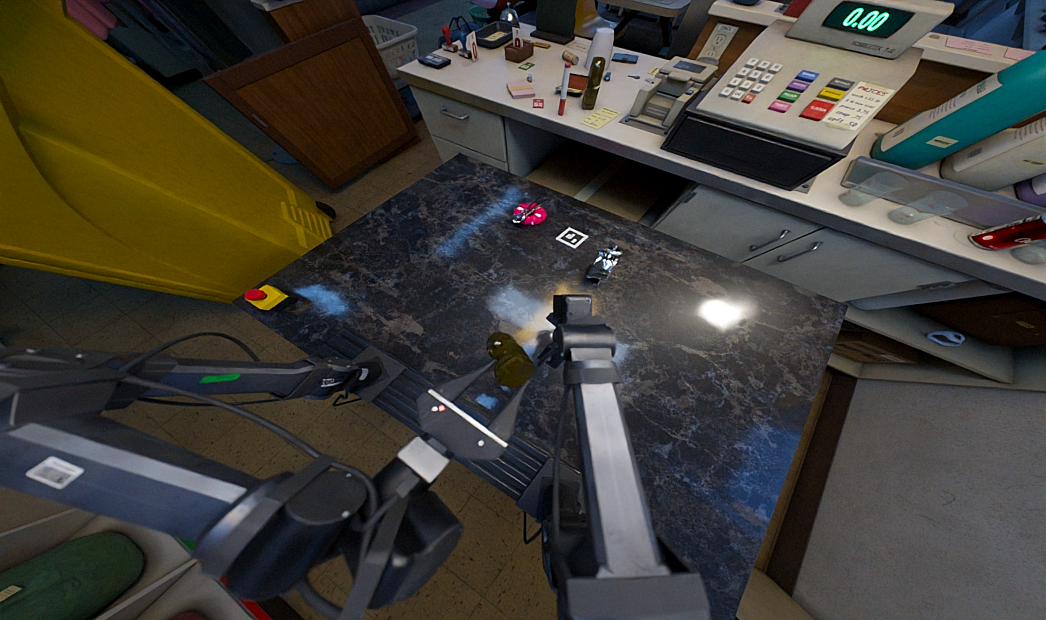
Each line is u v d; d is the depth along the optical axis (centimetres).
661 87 67.0
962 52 56.7
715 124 55.7
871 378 112.4
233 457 110.7
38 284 145.8
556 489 20.5
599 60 62.6
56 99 57.0
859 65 49.8
